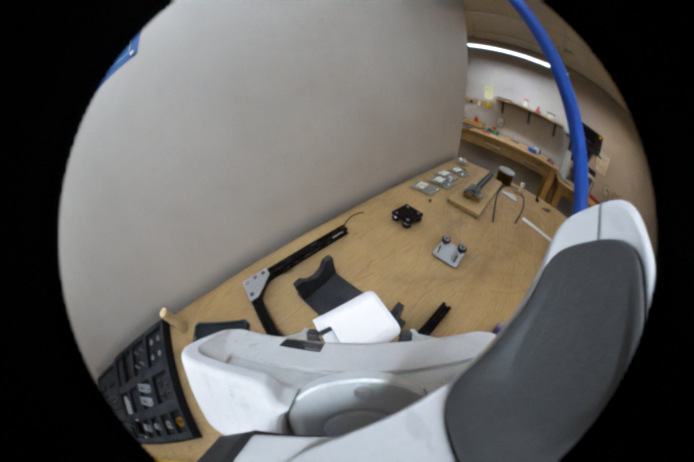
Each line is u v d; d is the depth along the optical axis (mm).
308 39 220
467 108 1913
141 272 209
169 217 236
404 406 51
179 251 278
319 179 454
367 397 52
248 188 341
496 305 303
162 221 226
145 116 108
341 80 330
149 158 156
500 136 1633
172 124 162
